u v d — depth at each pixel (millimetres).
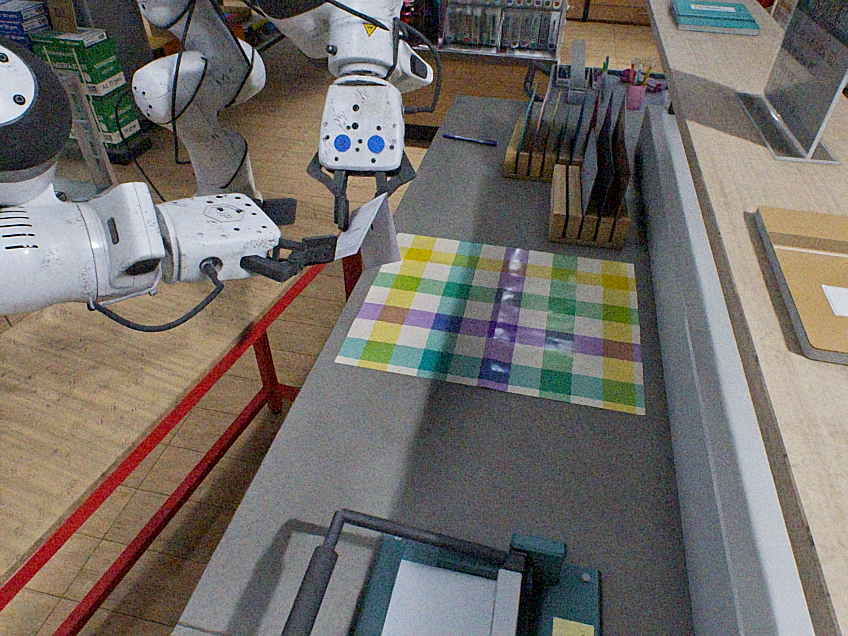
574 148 1330
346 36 665
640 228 1242
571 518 718
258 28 4733
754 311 461
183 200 579
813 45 691
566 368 916
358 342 955
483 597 591
